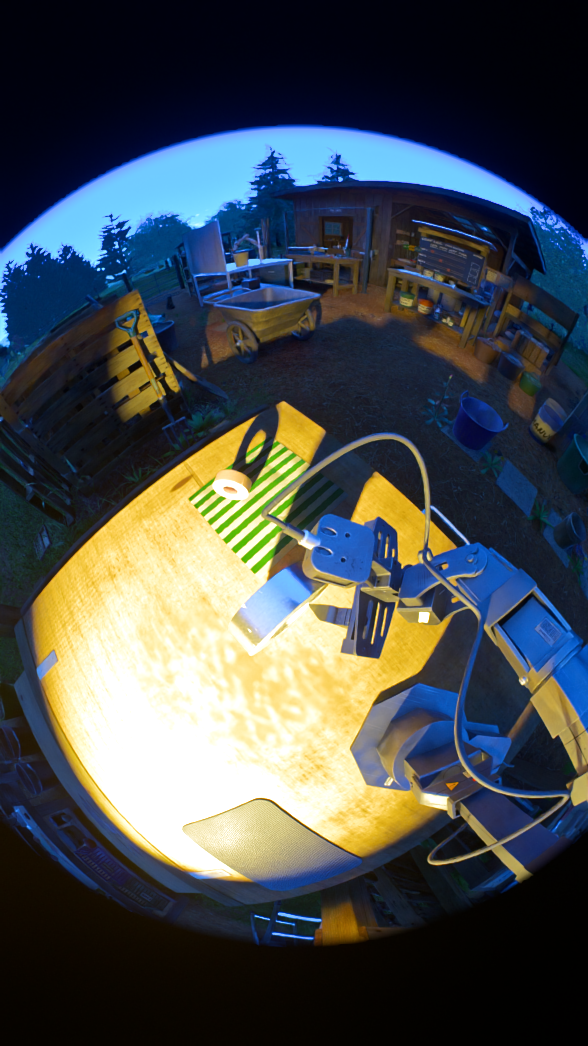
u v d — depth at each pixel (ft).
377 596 0.778
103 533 1.551
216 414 6.117
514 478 5.131
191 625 1.299
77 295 66.369
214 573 1.414
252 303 6.487
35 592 1.478
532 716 0.901
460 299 6.112
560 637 0.280
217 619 1.311
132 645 1.245
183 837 0.669
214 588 1.380
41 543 4.812
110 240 44.534
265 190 21.570
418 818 0.727
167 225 25.008
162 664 1.207
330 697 1.130
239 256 7.208
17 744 1.736
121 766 0.892
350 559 0.596
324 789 0.901
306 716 1.095
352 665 1.194
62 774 0.782
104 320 2.521
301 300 5.238
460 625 1.230
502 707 0.985
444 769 0.579
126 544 1.508
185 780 0.907
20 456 3.274
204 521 1.548
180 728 1.056
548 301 4.426
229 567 1.426
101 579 1.413
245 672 1.194
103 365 3.256
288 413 1.901
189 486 1.661
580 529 3.833
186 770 0.940
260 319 5.440
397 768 0.741
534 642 0.323
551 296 3.952
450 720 0.835
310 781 0.929
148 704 1.104
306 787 0.911
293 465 1.683
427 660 1.172
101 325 2.560
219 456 1.751
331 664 1.202
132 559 1.464
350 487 1.603
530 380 6.475
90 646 1.227
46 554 4.617
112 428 4.492
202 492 1.631
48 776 1.860
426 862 1.036
